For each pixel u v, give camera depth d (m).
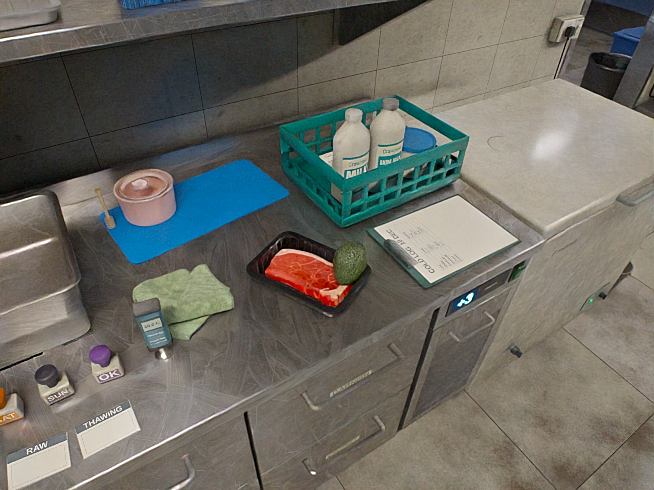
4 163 1.018
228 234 1.063
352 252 0.883
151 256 0.995
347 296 0.874
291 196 1.182
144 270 0.967
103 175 1.134
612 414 1.647
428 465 1.498
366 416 1.158
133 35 0.658
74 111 1.038
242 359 0.810
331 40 1.303
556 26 1.805
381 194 1.079
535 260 1.193
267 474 1.029
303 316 0.888
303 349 0.830
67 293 0.747
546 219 1.125
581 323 1.969
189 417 0.725
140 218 1.047
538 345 1.876
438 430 1.591
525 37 1.772
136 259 0.986
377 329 0.869
